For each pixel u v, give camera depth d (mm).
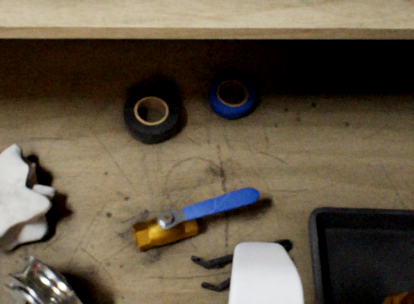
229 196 765
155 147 840
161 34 618
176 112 842
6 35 600
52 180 800
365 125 897
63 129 838
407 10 657
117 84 884
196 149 846
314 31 636
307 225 809
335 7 647
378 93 928
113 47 915
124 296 737
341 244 798
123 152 831
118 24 604
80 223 775
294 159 855
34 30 597
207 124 868
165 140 846
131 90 881
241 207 811
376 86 934
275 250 492
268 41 953
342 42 969
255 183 830
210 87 877
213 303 745
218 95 871
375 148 879
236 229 795
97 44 914
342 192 838
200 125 865
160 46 926
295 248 791
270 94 905
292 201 823
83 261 752
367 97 922
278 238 795
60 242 761
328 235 802
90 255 757
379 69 951
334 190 839
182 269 761
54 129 837
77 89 872
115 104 867
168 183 816
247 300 448
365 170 859
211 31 621
